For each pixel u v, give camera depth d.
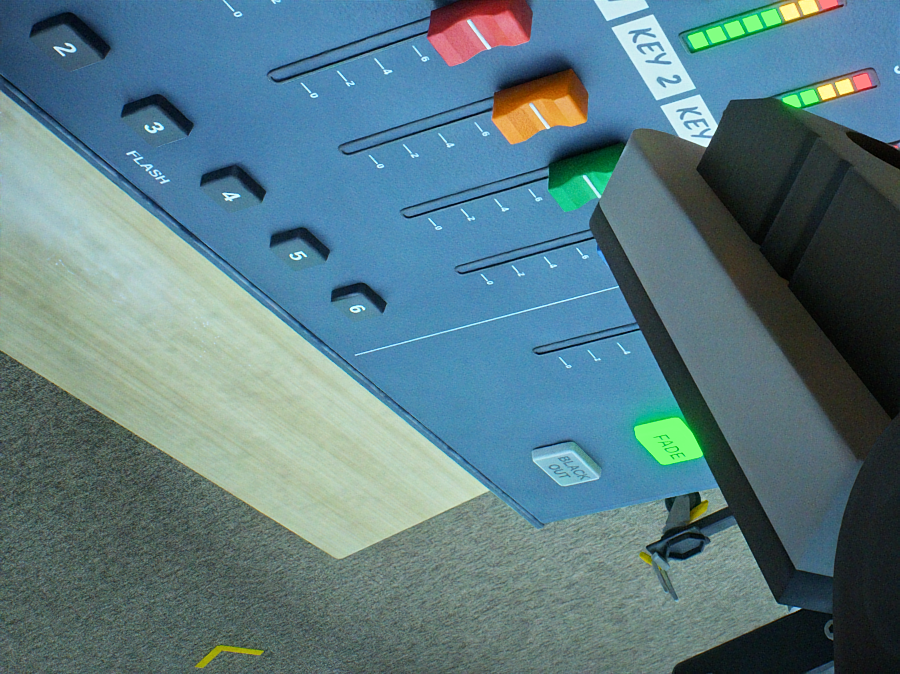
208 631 2.299
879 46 0.314
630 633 2.764
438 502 0.586
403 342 0.413
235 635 2.334
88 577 2.085
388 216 0.361
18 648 2.175
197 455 0.515
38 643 2.180
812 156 0.060
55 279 0.429
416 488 0.574
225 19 0.300
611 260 0.068
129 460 1.904
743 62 0.317
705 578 2.677
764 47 0.313
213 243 0.368
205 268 0.444
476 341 0.414
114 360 0.464
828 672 0.604
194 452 0.514
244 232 0.365
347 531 0.583
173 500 2.001
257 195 0.346
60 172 0.399
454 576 2.395
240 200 0.346
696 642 2.887
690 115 0.332
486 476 0.492
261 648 2.391
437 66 0.314
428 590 2.406
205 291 0.452
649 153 0.070
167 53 0.308
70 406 1.787
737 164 0.067
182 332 0.463
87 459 1.877
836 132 0.064
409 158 0.341
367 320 0.403
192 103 0.322
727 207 0.066
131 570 2.103
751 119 0.067
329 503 0.564
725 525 2.267
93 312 0.445
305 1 0.296
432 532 2.268
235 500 2.045
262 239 0.367
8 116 0.380
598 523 2.400
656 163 0.069
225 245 0.369
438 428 0.460
